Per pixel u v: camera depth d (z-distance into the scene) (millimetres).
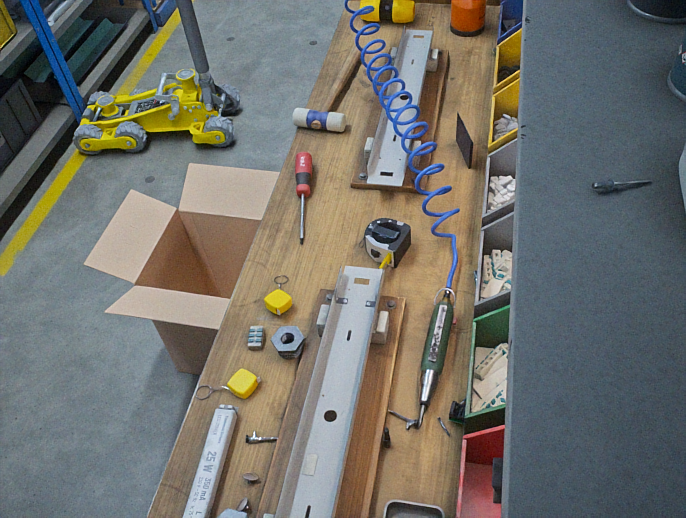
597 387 329
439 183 1311
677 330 348
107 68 3129
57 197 2705
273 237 1240
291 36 3432
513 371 338
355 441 943
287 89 3118
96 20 3420
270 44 3392
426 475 919
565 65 515
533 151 450
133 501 1842
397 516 884
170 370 2120
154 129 2861
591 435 313
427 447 947
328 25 3483
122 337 2218
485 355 913
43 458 1944
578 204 414
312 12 3584
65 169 2822
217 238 2032
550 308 362
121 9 3483
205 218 1971
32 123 2801
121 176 2769
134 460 1923
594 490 295
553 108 480
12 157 2691
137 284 1794
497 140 1116
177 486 930
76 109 2917
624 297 364
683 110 469
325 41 3380
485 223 1029
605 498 293
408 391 1008
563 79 503
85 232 2561
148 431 1982
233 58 3325
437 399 996
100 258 1785
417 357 1047
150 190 2700
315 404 952
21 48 2542
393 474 923
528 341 349
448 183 1310
